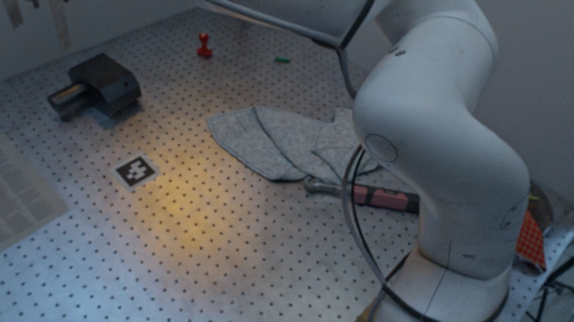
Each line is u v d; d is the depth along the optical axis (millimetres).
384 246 881
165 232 853
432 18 361
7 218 839
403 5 372
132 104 1078
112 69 1025
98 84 987
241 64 1225
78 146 973
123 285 775
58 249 814
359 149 440
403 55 316
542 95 932
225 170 970
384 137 291
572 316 1630
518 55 927
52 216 851
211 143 1018
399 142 286
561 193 1014
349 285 818
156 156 977
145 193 909
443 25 344
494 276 375
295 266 833
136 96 1049
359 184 944
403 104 280
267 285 802
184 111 1079
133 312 746
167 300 765
